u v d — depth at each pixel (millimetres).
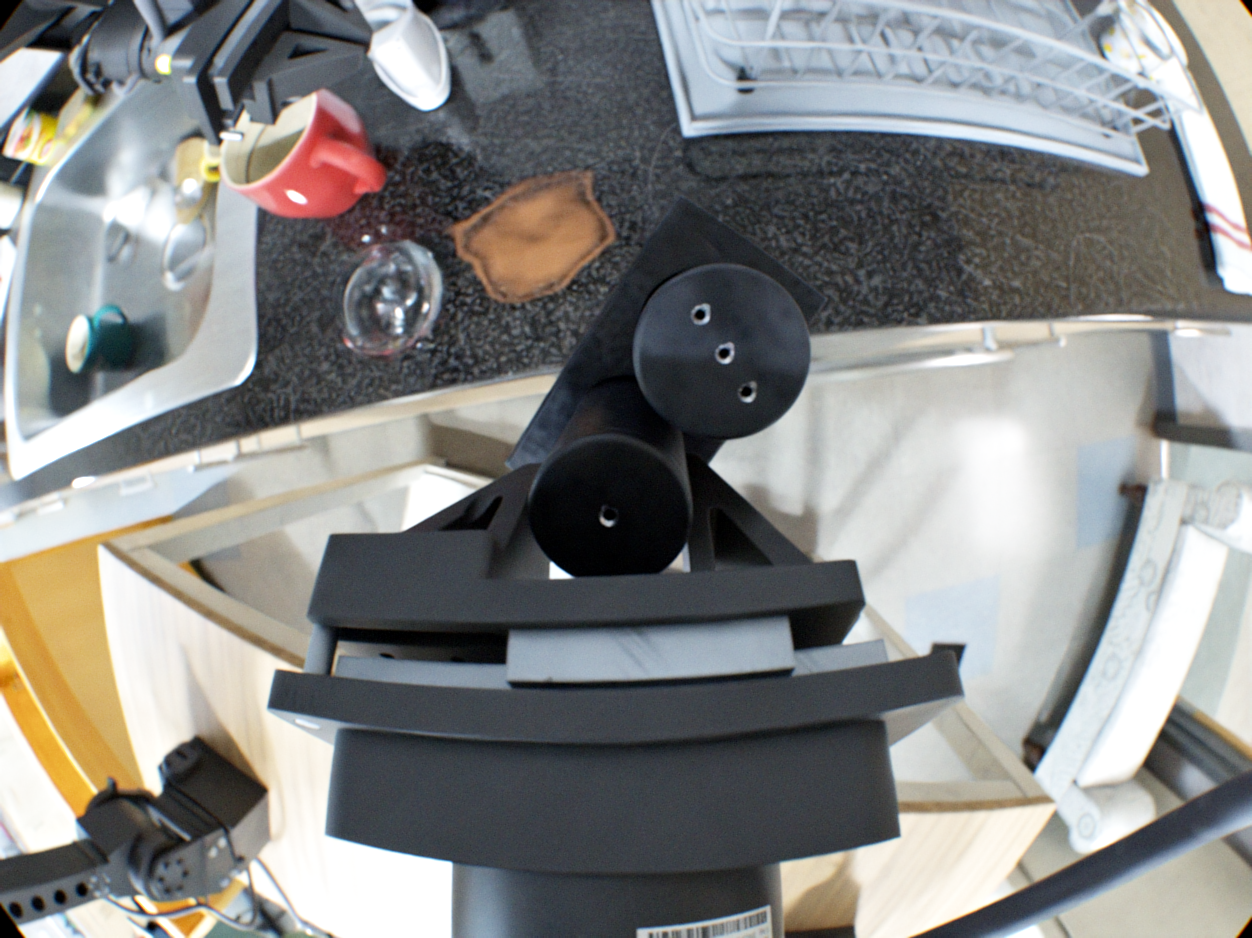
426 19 285
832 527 1236
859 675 65
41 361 420
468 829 58
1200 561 789
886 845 317
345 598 78
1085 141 275
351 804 60
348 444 1281
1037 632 1233
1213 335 358
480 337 326
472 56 304
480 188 316
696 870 54
